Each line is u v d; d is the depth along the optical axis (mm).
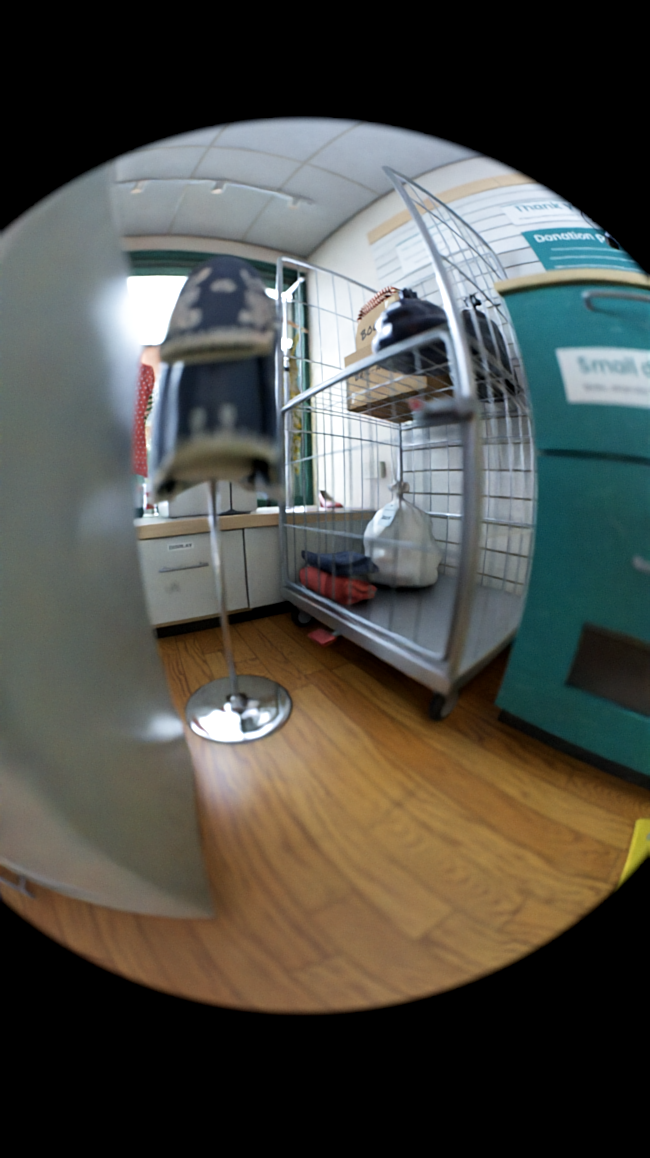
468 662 478
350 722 561
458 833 252
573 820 161
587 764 255
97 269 87
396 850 251
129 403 280
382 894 177
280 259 682
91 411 174
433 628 638
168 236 851
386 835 282
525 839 184
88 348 136
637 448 162
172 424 325
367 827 303
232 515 970
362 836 287
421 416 405
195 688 679
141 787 179
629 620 209
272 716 581
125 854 92
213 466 397
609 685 318
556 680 323
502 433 772
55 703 105
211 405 320
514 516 805
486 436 806
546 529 336
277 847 274
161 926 92
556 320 191
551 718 321
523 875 118
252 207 725
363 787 387
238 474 485
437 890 160
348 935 112
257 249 1218
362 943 94
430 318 369
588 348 168
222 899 169
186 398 312
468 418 344
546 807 223
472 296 511
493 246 384
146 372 855
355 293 1165
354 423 1473
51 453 122
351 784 397
